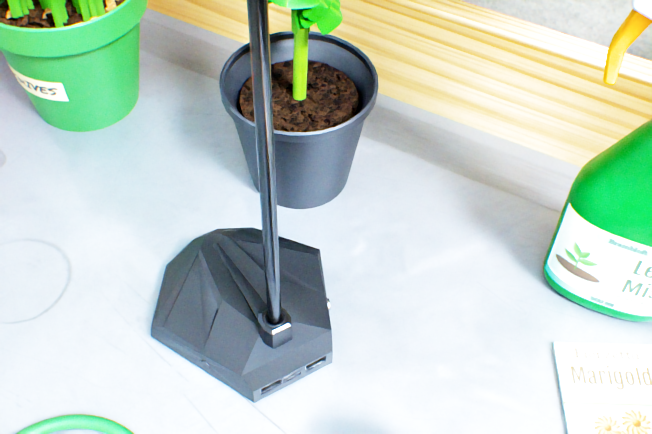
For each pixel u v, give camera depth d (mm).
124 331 498
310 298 487
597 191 452
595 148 576
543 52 542
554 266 508
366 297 517
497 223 558
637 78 522
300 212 561
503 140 609
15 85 636
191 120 616
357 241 546
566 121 572
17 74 568
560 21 584
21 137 600
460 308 514
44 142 598
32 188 569
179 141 601
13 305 508
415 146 603
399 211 563
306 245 525
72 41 522
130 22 543
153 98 630
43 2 553
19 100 625
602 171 450
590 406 468
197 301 488
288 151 506
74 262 530
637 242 455
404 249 542
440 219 559
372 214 561
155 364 484
